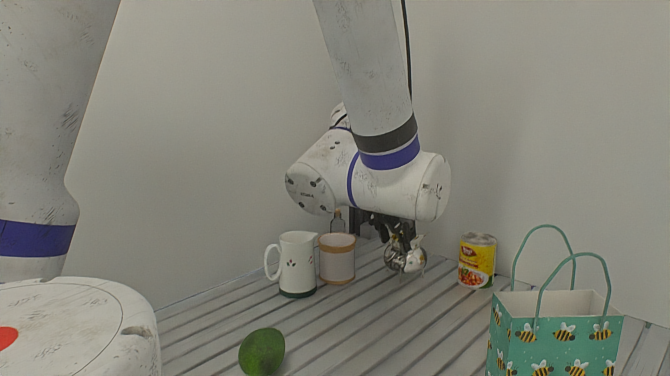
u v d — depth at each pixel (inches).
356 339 30.39
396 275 39.63
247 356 25.47
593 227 33.51
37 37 13.02
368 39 19.33
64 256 14.91
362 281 38.56
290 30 38.83
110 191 30.19
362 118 21.95
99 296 10.25
